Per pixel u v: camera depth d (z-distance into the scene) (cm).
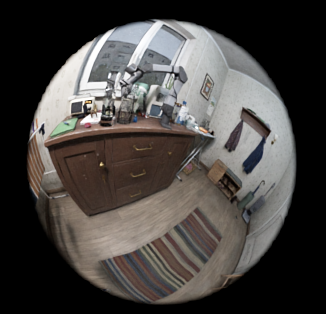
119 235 61.3
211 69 79.2
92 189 46.6
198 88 99.7
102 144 36.8
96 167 41.9
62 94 17.8
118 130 37.0
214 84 108.8
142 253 53.4
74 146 26.0
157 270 40.4
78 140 26.3
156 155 69.0
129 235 65.4
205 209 118.2
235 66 58.5
